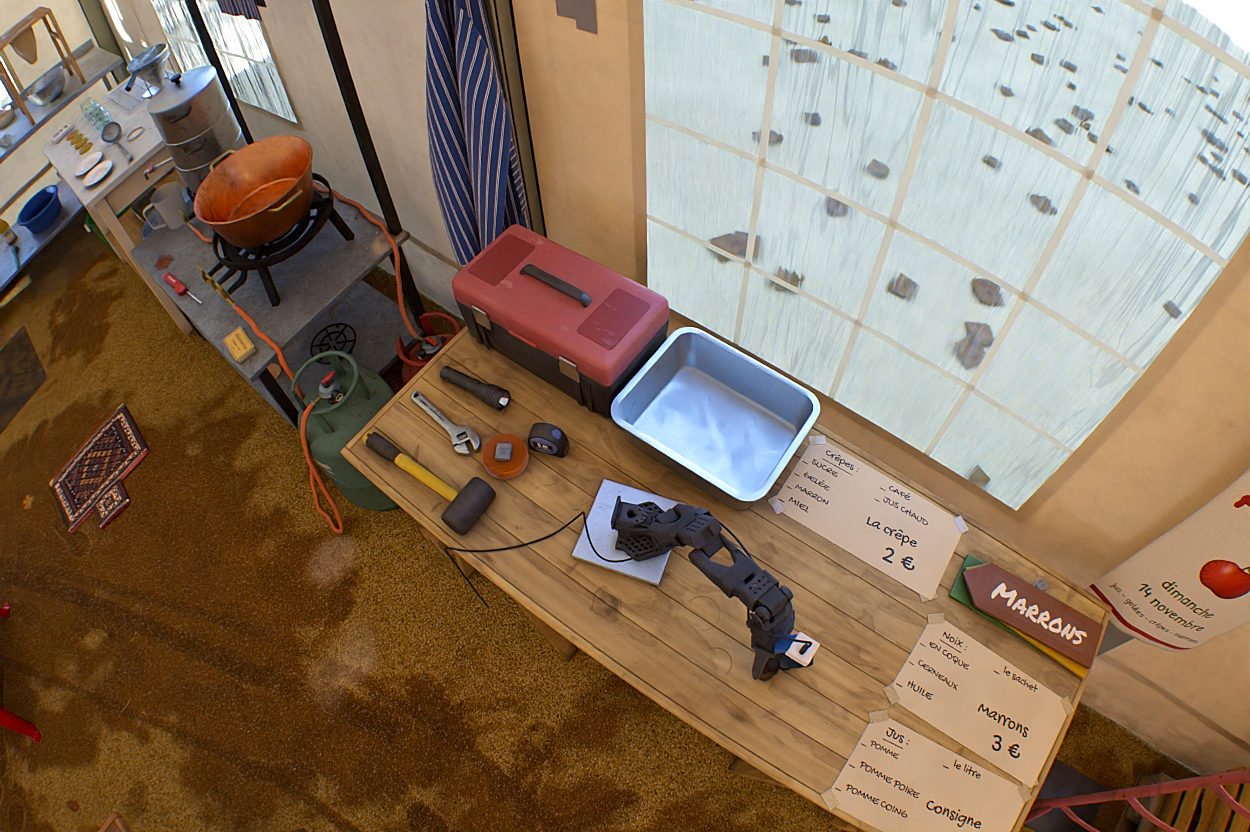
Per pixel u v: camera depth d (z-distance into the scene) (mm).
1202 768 1398
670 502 1248
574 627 1147
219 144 1849
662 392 1392
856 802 953
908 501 1241
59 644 1812
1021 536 1359
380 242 1927
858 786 968
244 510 2110
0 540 2030
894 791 956
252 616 1909
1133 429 955
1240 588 847
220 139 1842
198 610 1913
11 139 2260
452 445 1346
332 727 1729
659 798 1623
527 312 1285
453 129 1349
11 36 1958
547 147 1465
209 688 1773
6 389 2473
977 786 940
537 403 1391
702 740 1705
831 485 1268
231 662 1824
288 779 1635
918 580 1155
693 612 1154
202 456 2230
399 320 2309
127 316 2652
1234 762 1268
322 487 1854
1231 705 1152
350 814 1590
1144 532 1077
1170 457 928
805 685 1072
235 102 2057
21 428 2338
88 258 2930
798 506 1249
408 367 2064
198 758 1646
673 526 1033
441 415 1372
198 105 1700
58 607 1890
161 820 1518
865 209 1057
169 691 1757
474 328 1425
